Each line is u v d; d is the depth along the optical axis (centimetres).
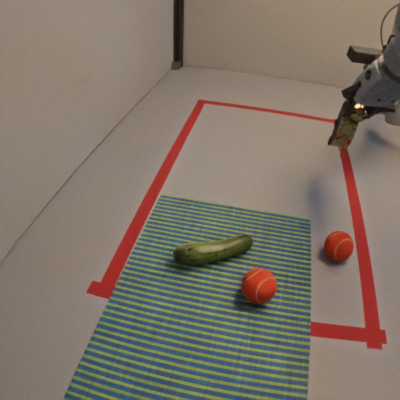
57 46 71.4
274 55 154.5
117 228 75.9
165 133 110.3
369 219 81.8
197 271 67.5
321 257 71.7
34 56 64.4
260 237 75.5
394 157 107.0
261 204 84.5
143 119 117.8
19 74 61.2
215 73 159.3
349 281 66.7
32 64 64.4
